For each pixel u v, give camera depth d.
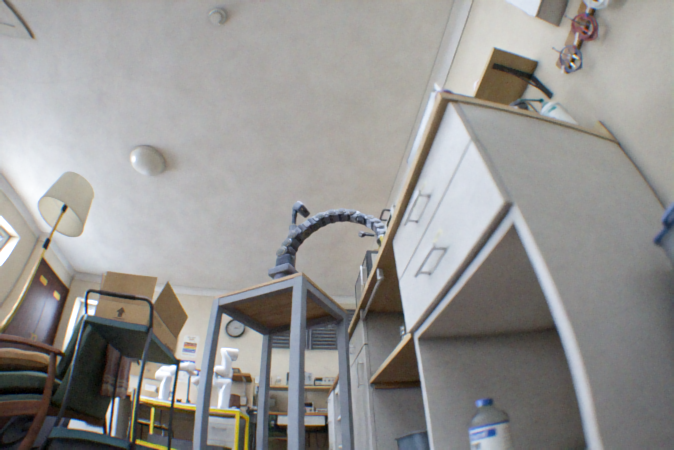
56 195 1.269
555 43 1.044
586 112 0.924
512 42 1.339
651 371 0.296
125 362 1.752
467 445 0.647
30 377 1.096
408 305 0.863
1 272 2.464
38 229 3.079
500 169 0.533
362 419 1.269
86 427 2.175
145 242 3.389
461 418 0.694
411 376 1.197
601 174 0.613
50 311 3.130
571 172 0.583
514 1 1.102
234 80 2.106
